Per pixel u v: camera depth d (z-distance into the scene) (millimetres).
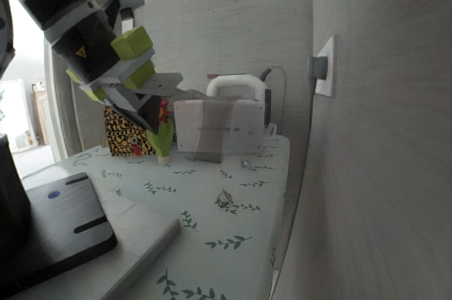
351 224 119
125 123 268
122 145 278
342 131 180
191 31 606
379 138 95
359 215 108
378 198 87
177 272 98
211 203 170
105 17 126
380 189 86
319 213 239
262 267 103
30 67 2748
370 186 100
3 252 57
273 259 113
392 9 67
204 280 94
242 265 104
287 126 605
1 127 2281
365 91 120
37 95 2742
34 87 2731
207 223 143
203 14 571
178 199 175
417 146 57
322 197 239
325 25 278
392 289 51
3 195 66
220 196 181
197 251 115
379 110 96
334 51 201
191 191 189
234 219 148
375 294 61
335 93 218
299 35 499
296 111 580
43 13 86
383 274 61
